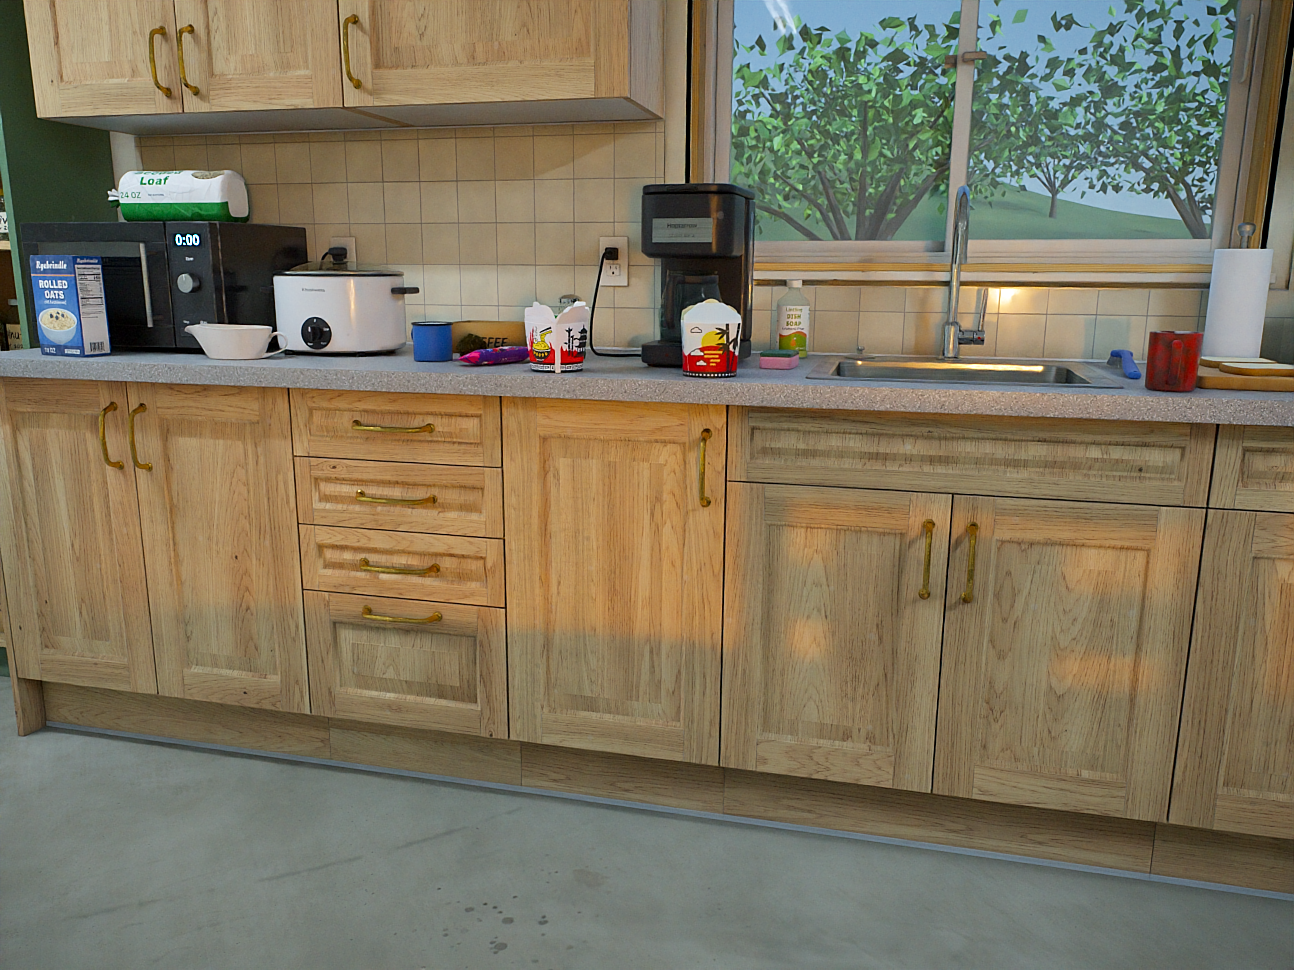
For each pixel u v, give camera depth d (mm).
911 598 1810
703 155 2382
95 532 2238
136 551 2219
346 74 2117
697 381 1786
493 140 2423
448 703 2102
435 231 2508
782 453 1821
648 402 1858
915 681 1840
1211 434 1633
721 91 2392
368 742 2248
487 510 1985
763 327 2354
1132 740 1764
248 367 2008
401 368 1981
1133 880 1870
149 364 2064
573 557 1961
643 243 1995
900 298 2264
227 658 2221
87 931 1713
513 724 2070
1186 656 1713
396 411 1993
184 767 2271
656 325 2416
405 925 1731
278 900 1798
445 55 2099
